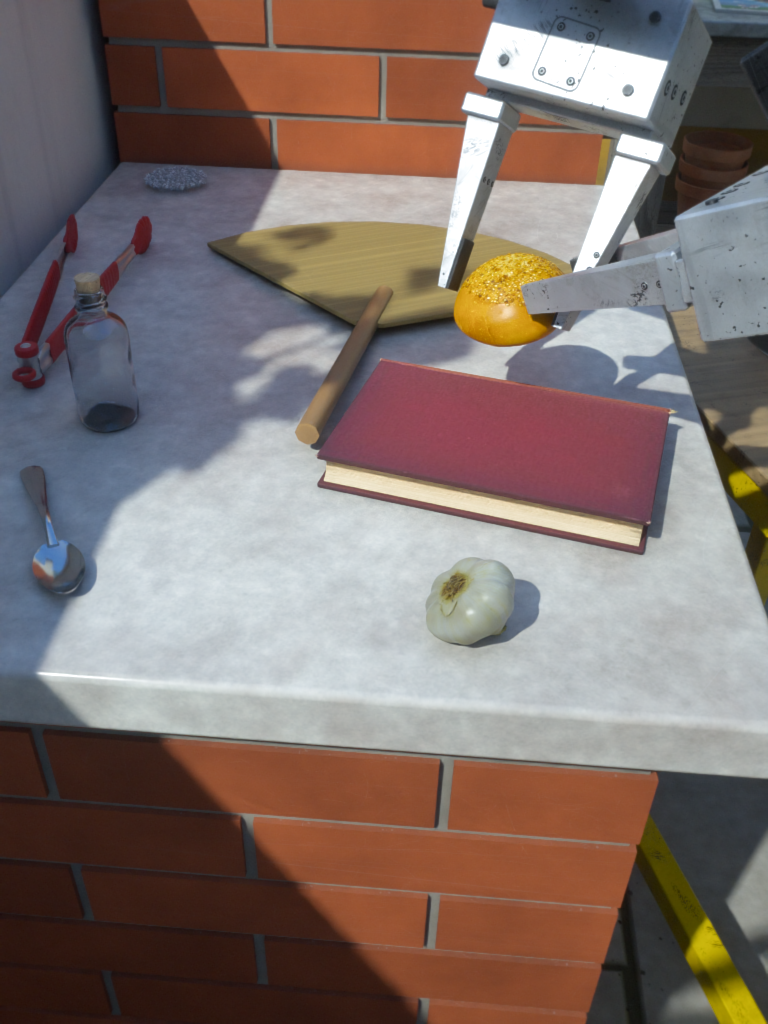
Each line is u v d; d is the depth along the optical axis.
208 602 0.523
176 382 0.704
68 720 0.498
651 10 0.529
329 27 0.985
